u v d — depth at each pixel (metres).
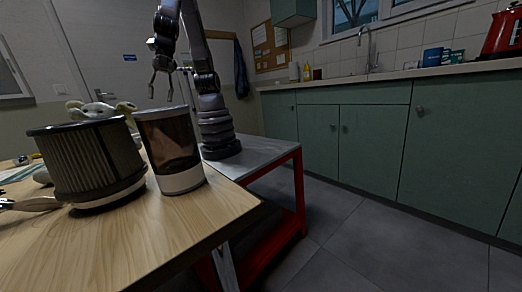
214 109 0.781
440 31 1.164
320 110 1.374
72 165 0.281
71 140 0.274
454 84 0.800
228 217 0.263
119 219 0.288
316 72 1.543
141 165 0.367
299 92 1.480
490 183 0.803
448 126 0.854
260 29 2.380
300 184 0.947
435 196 0.972
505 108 0.713
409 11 1.301
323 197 1.423
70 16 1.534
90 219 0.297
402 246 0.953
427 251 0.911
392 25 1.343
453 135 0.850
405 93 0.944
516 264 0.808
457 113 0.819
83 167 0.286
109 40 1.713
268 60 2.433
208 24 2.264
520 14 0.774
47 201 0.330
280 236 0.925
